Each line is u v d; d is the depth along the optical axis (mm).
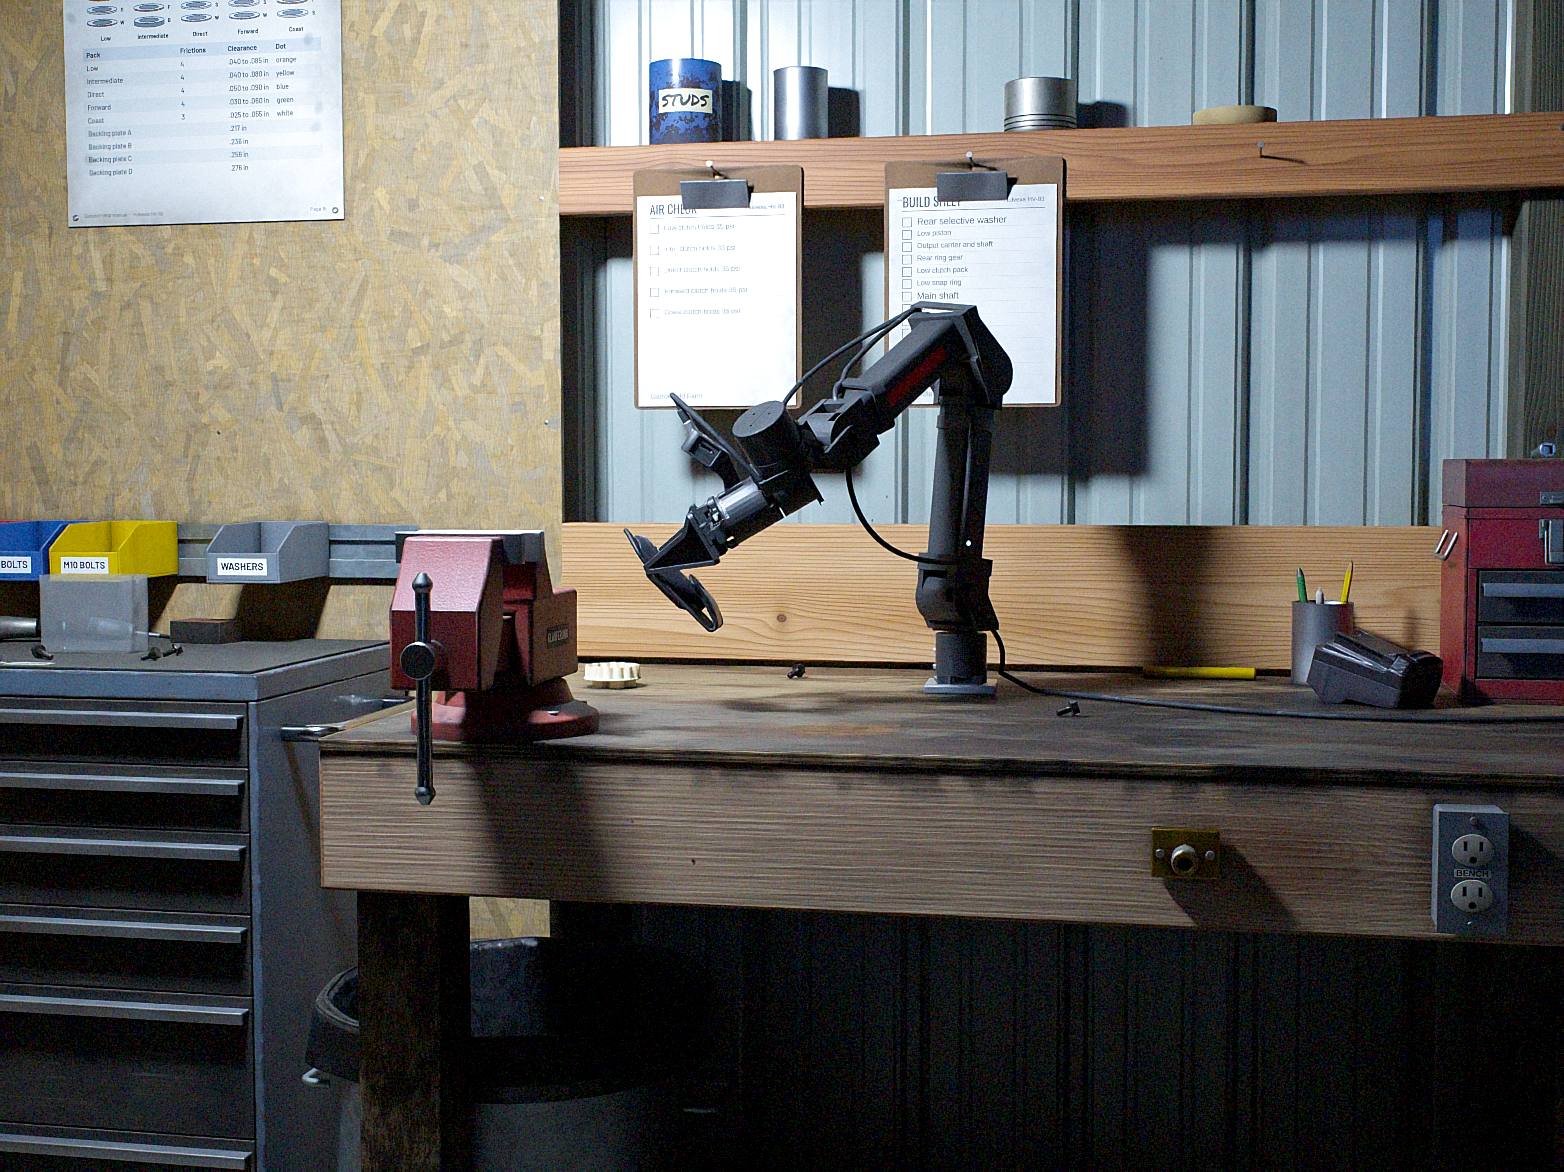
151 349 2794
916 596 2322
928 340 2240
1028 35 2655
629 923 2641
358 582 2751
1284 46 2585
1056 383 2530
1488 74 2536
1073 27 2649
